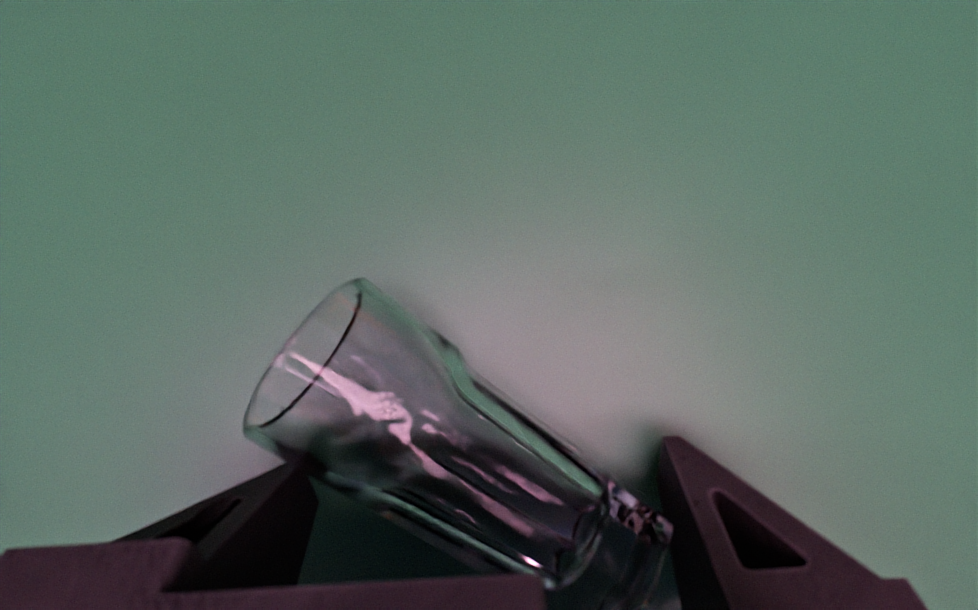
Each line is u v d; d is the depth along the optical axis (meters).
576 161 0.153
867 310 0.147
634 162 0.153
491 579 0.075
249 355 0.152
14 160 0.160
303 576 0.146
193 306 0.154
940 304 0.146
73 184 0.159
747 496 0.110
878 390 0.145
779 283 0.148
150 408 0.152
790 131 0.152
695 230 0.150
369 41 0.159
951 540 0.140
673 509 0.122
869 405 0.144
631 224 0.151
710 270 0.149
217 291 0.154
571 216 0.152
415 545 0.145
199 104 0.159
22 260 0.157
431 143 0.156
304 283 0.153
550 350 0.149
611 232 0.151
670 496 0.124
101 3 0.164
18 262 0.157
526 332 0.150
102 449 0.151
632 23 0.157
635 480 0.145
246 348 0.152
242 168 0.157
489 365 0.149
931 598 0.139
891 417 0.144
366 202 0.155
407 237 0.153
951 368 0.144
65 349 0.154
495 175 0.154
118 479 0.150
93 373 0.153
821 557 0.098
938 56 0.152
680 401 0.146
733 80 0.154
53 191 0.159
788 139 0.152
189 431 0.151
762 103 0.153
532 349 0.149
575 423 0.147
